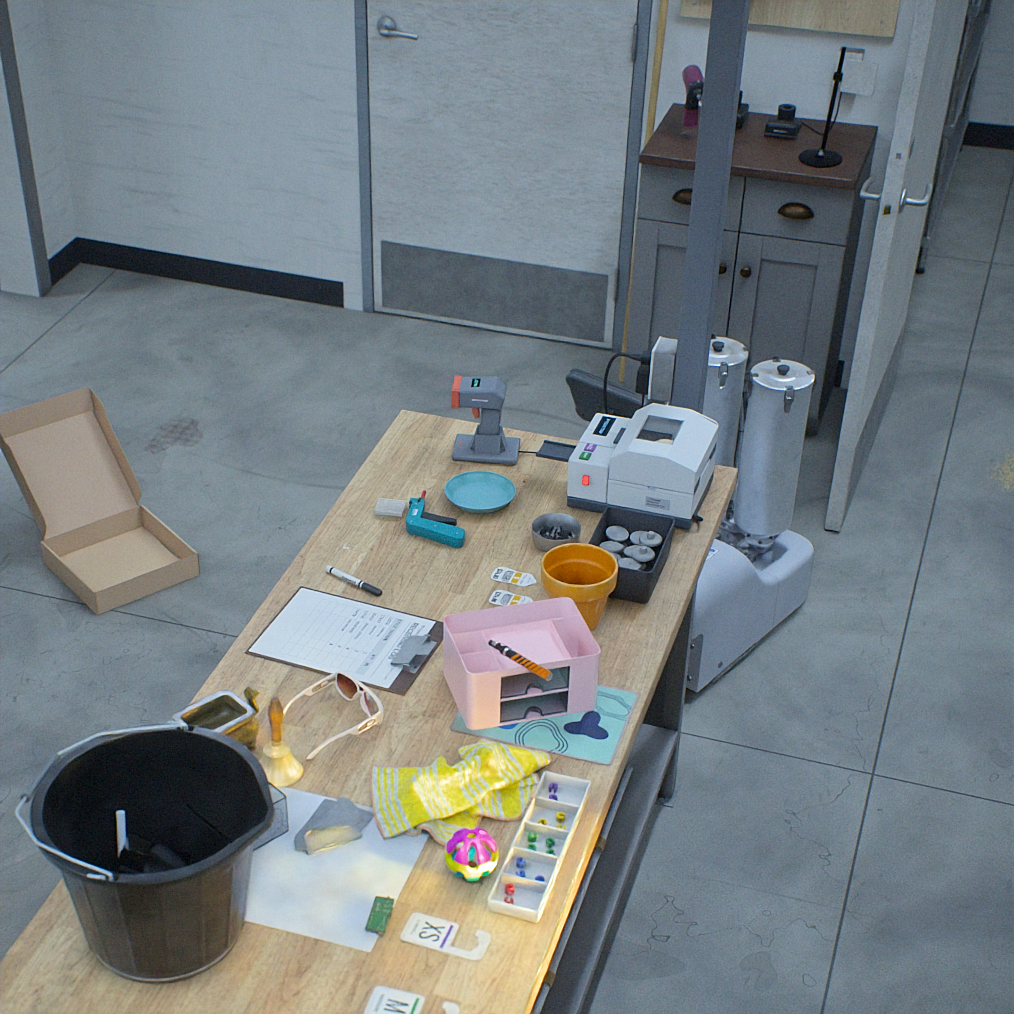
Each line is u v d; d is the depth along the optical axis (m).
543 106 5.670
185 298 6.367
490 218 5.948
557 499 3.684
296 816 2.905
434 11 5.610
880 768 4.377
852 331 5.774
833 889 4.044
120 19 5.973
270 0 5.764
